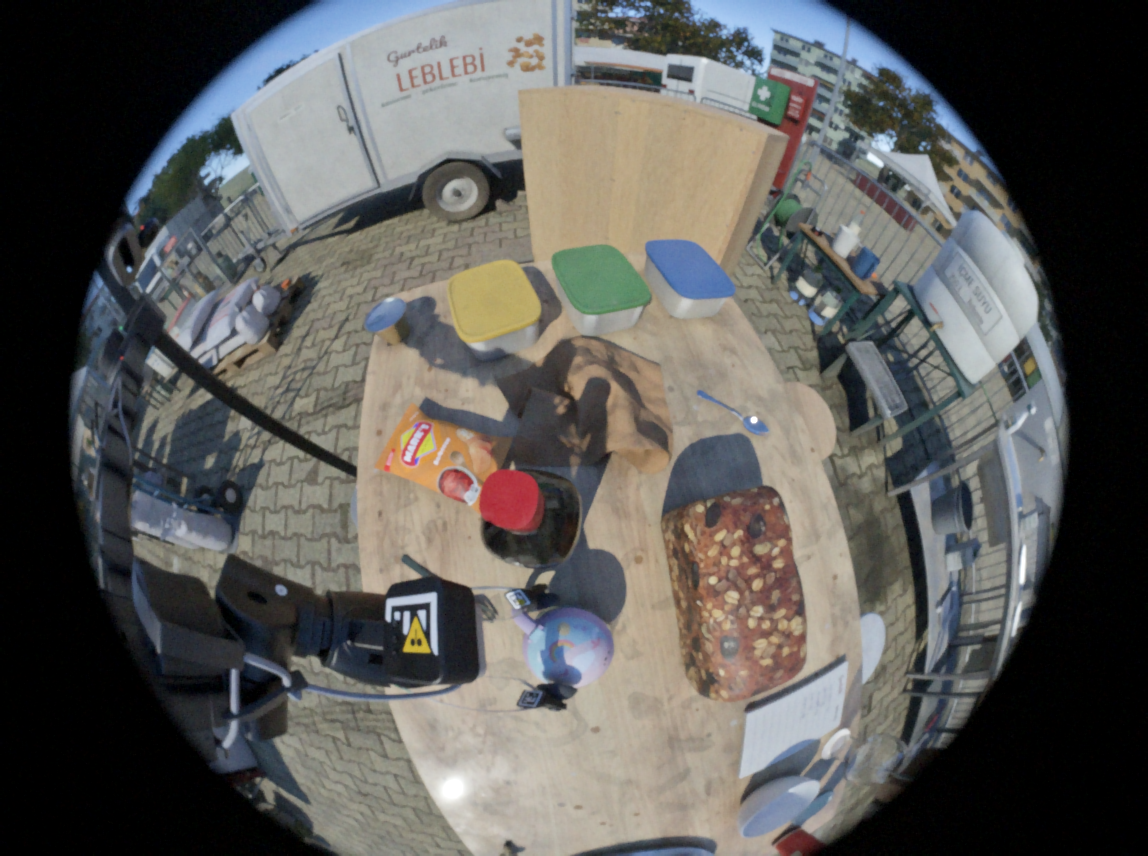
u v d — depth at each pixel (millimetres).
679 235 733
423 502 381
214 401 1378
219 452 1190
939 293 584
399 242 1981
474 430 426
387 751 608
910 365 1505
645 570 345
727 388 457
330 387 1377
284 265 2132
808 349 1493
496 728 249
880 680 601
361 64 576
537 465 405
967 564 472
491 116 1371
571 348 436
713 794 168
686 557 273
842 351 1396
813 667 257
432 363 479
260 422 493
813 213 1285
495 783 200
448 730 241
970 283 353
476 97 1192
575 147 673
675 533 302
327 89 620
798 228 1457
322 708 651
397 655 98
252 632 54
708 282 472
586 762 225
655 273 516
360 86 754
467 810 161
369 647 103
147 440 1185
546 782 206
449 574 341
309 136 898
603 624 270
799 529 356
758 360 484
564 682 226
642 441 356
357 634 106
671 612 321
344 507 1106
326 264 1971
